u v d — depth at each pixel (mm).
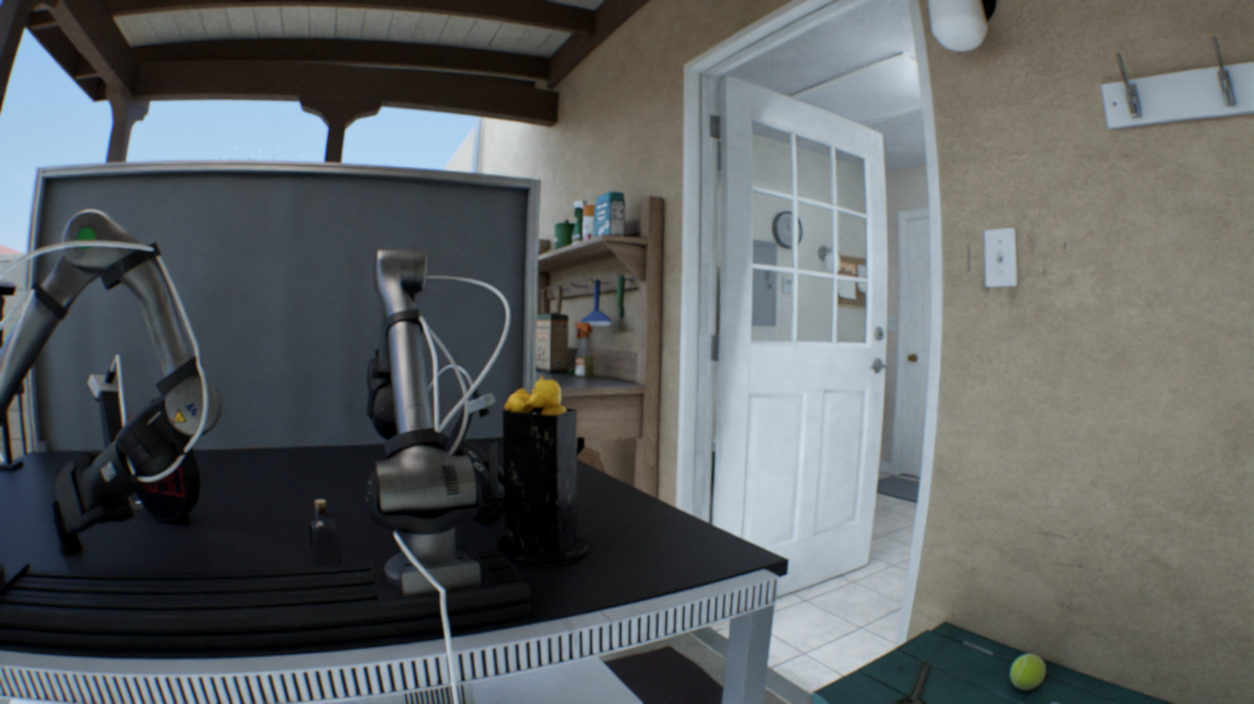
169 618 402
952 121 1009
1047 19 774
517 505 779
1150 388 694
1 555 439
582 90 2645
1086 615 762
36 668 284
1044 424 875
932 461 1095
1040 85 821
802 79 2674
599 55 2477
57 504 518
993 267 957
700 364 1925
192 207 1188
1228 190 541
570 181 2763
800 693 1486
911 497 3512
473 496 593
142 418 459
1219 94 510
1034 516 883
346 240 1423
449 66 2693
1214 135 545
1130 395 727
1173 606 616
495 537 852
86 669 321
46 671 291
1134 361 720
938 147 1048
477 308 1632
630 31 2208
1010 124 893
